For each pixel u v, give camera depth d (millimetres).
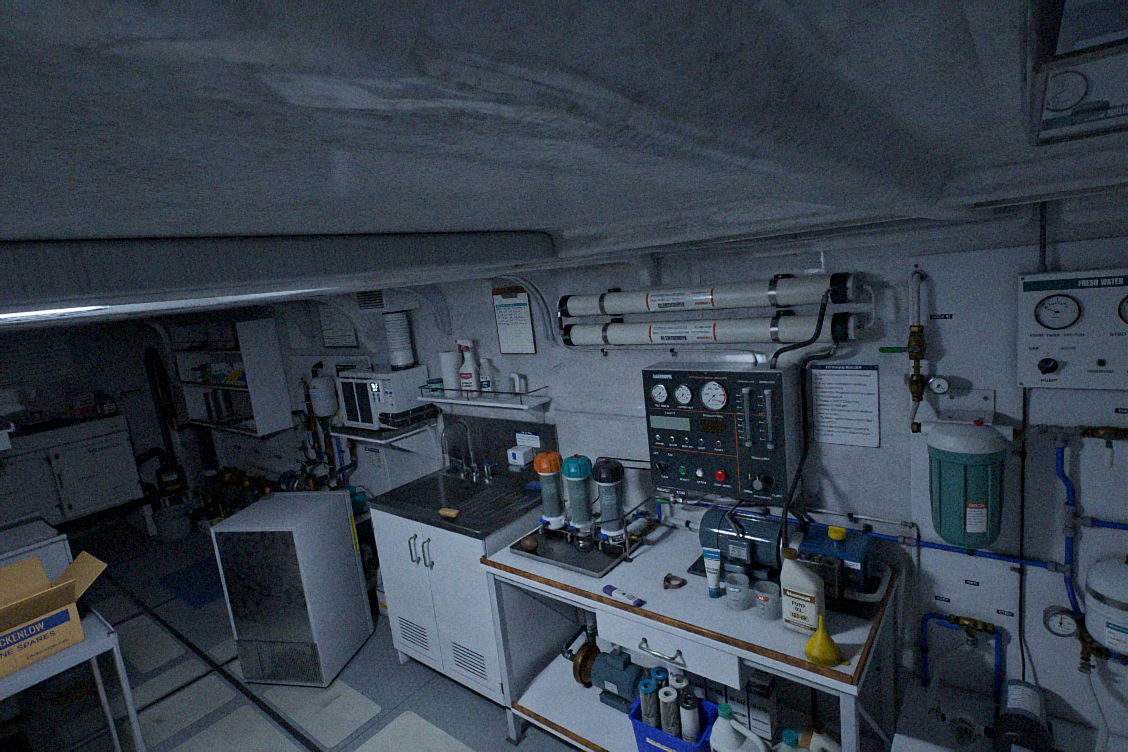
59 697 3006
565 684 2454
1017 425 1594
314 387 3675
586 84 116
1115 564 1445
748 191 278
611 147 148
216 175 287
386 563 2821
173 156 244
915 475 1776
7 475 4369
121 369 5527
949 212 746
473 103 103
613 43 114
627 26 115
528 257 838
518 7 93
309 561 2775
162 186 298
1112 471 1490
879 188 362
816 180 271
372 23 79
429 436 3223
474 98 101
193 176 284
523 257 830
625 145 147
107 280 453
